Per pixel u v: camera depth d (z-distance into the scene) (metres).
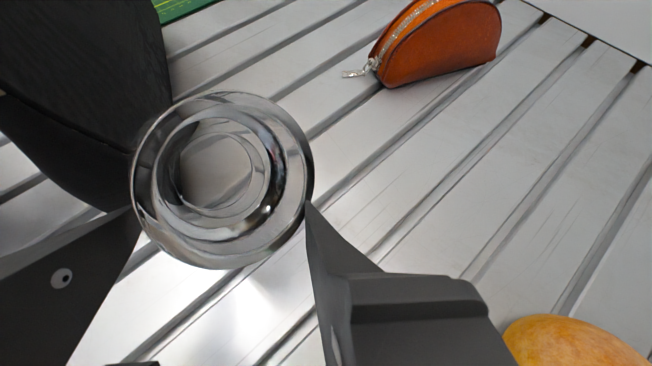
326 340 0.088
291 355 0.157
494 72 0.266
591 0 0.280
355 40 0.281
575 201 0.207
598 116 0.261
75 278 0.090
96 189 0.134
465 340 0.052
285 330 0.163
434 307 0.053
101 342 0.157
